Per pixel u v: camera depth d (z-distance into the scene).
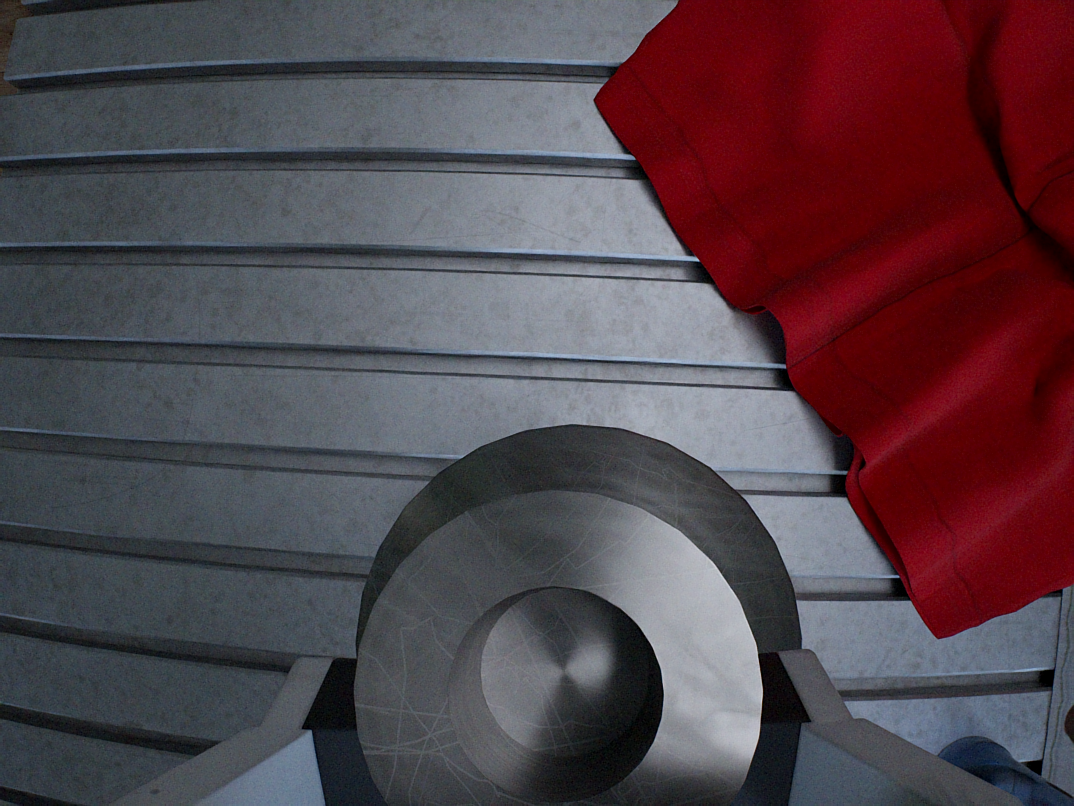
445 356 0.317
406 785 0.072
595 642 0.095
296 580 0.300
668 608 0.074
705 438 0.300
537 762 0.086
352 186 0.311
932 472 0.283
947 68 0.294
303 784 0.078
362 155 0.318
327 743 0.079
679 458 0.149
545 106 0.311
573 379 0.304
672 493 0.145
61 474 0.305
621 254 0.307
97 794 0.295
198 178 0.313
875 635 0.293
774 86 0.299
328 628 0.298
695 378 0.314
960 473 0.277
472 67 0.320
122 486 0.304
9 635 0.301
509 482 0.148
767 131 0.305
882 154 0.304
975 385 0.275
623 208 0.307
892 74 0.297
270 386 0.306
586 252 0.307
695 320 0.304
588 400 0.302
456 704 0.077
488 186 0.309
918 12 0.273
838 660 0.292
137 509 0.303
